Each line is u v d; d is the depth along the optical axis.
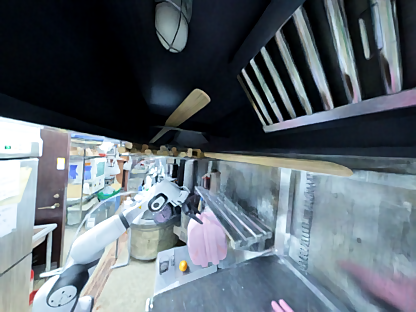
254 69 0.364
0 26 0.141
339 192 0.337
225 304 0.299
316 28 0.243
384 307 0.257
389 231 0.258
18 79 0.161
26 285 0.928
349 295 0.305
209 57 0.440
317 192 0.386
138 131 0.771
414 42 0.182
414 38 0.180
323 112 0.305
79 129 0.225
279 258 0.450
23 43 0.163
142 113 0.838
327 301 0.317
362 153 0.274
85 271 0.399
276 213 0.521
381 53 0.193
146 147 0.485
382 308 0.259
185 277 0.835
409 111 0.219
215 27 0.334
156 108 1.038
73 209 2.046
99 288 1.264
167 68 0.518
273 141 0.557
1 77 0.145
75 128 0.216
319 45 0.245
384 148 0.247
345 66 0.229
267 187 0.578
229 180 0.937
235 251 0.791
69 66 0.236
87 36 0.277
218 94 0.707
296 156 0.458
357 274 0.295
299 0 0.216
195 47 0.403
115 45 0.404
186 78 0.578
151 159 8.328
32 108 0.147
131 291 1.260
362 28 0.180
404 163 0.247
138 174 4.311
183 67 0.503
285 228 0.443
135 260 1.609
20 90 0.164
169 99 0.832
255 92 0.418
